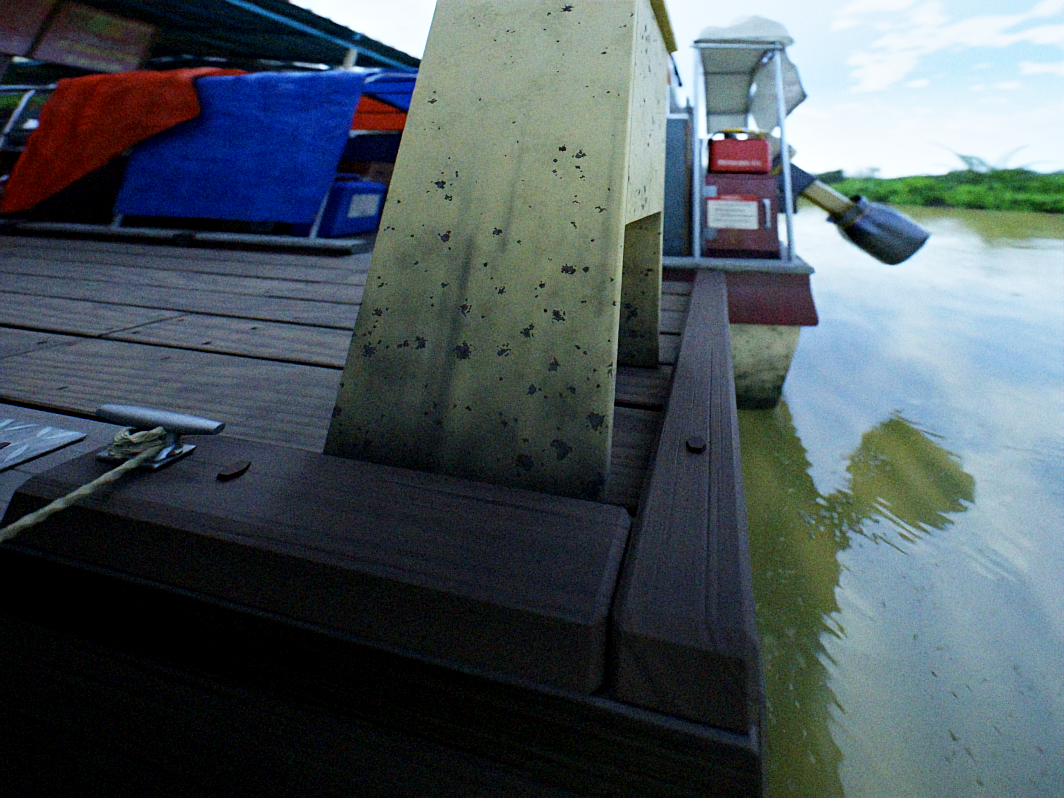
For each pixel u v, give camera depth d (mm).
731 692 193
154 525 262
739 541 256
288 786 211
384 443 344
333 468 310
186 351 594
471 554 241
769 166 1447
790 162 2004
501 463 324
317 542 248
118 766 227
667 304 899
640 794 188
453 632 217
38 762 234
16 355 566
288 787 211
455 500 282
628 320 602
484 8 484
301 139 1581
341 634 230
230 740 222
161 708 232
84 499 278
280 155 1576
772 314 1158
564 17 458
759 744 338
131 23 3711
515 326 357
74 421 420
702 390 445
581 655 205
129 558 258
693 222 1284
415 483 297
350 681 220
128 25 3692
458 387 349
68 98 1864
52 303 792
